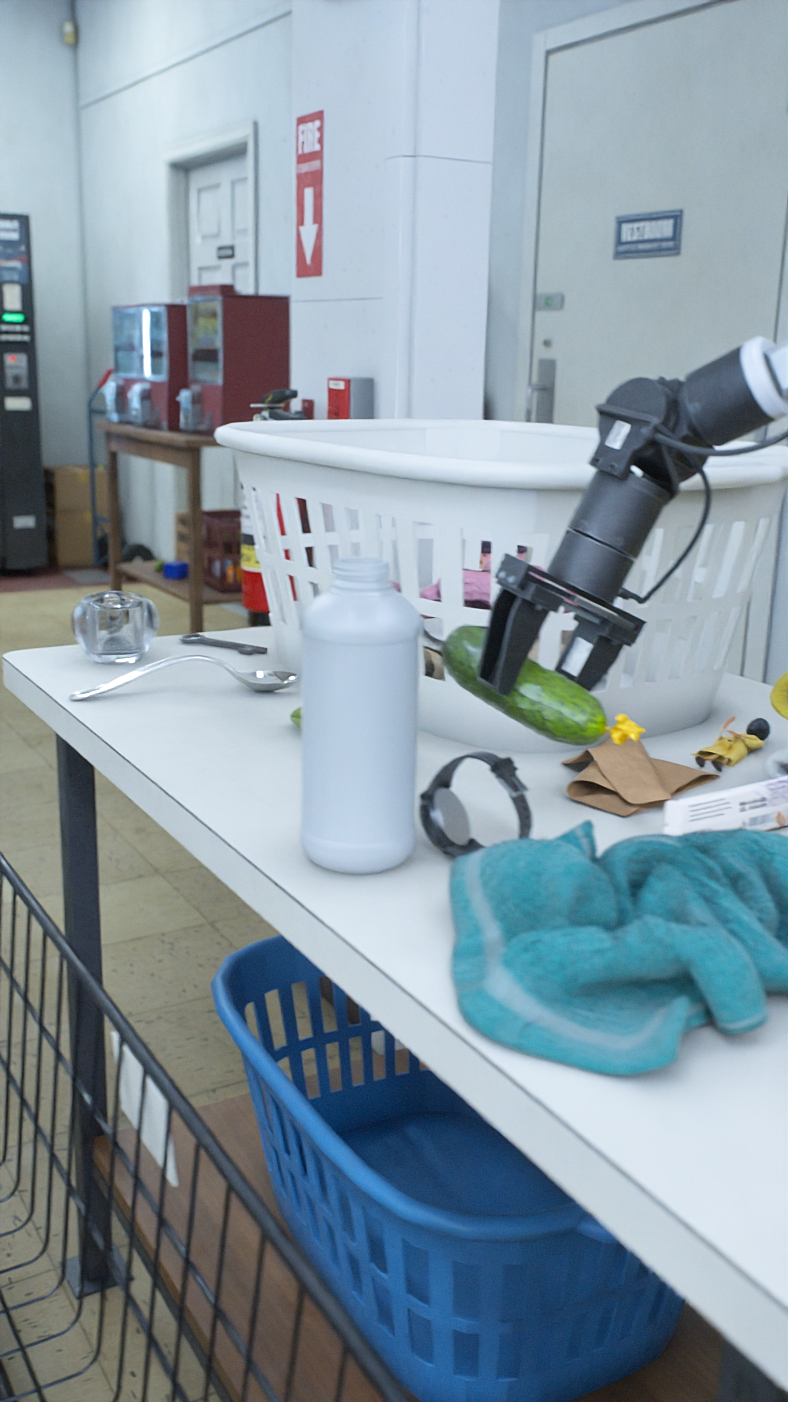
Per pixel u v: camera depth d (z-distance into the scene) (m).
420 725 1.288
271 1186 1.604
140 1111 0.975
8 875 1.285
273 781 1.131
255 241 5.439
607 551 0.942
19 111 7.043
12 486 6.666
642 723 1.268
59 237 7.300
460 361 2.041
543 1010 0.721
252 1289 1.431
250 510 1.479
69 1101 2.164
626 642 1.001
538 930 0.744
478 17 1.917
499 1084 0.691
